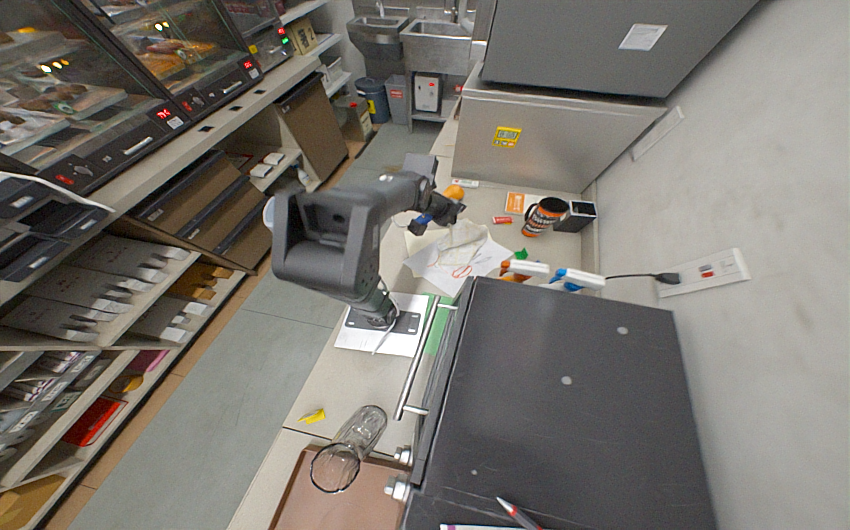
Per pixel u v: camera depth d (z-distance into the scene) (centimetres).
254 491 43.2
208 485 99.5
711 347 31.9
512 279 48.3
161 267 107.0
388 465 43.4
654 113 54.6
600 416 28.3
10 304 93.9
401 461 37.5
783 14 36.8
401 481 29.4
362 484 43.6
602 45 46.6
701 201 40.0
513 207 77.7
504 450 26.6
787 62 34.1
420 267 67.5
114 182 82.3
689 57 45.7
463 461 26.1
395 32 164.8
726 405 28.5
